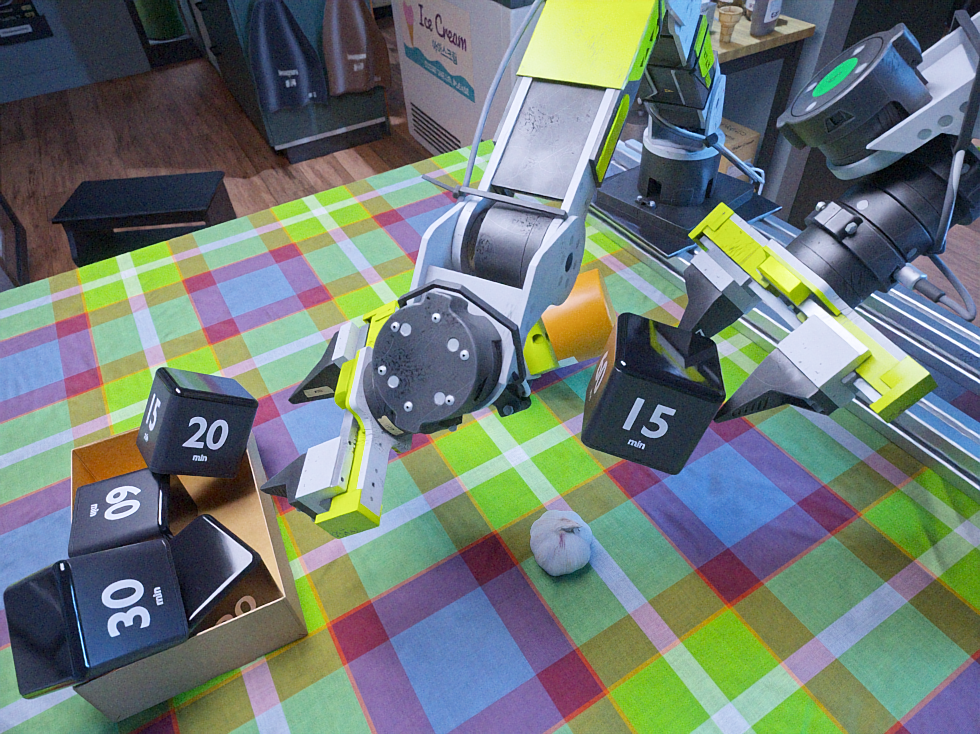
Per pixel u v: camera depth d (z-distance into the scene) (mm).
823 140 356
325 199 957
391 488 577
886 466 567
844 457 576
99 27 3819
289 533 549
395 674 461
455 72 2365
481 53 2145
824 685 441
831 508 540
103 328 763
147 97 3745
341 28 2718
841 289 375
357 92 2961
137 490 501
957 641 458
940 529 521
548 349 402
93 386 692
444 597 500
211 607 432
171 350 728
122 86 3895
